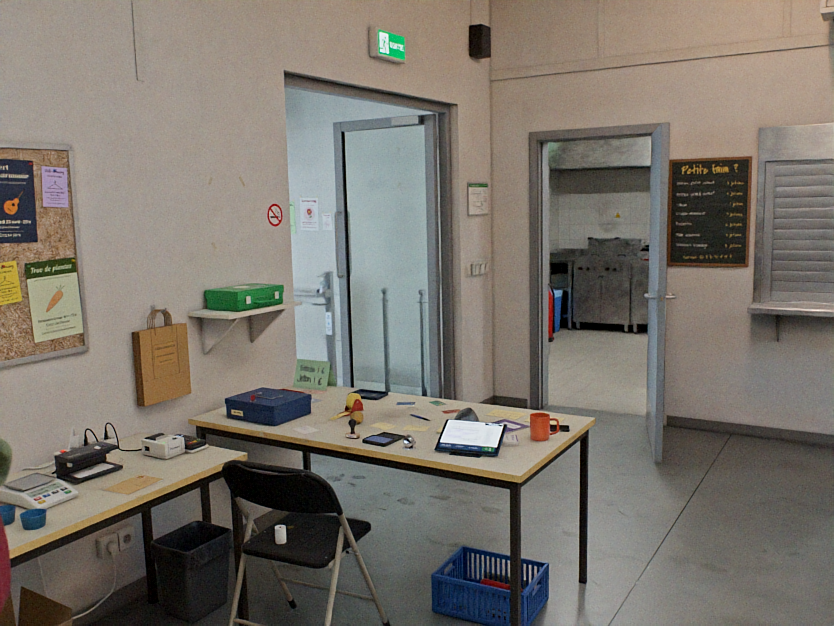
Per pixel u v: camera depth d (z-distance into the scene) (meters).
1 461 1.105
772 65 5.036
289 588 3.428
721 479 4.609
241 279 3.827
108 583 3.244
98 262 3.123
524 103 5.939
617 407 6.241
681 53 5.299
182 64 3.436
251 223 3.866
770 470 4.736
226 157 3.696
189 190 3.511
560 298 9.821
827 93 4.898
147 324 3.329
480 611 3.089
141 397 3.294
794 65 4.971
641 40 5.435
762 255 5.253
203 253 3.604
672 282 5.553
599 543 3.799
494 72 6.015
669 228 5.498
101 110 3.095
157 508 3.449
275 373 4.080
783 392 5.271
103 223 3.133
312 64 4.203
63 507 2.464
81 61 3.006
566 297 10.607
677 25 5.300
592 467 4.873
